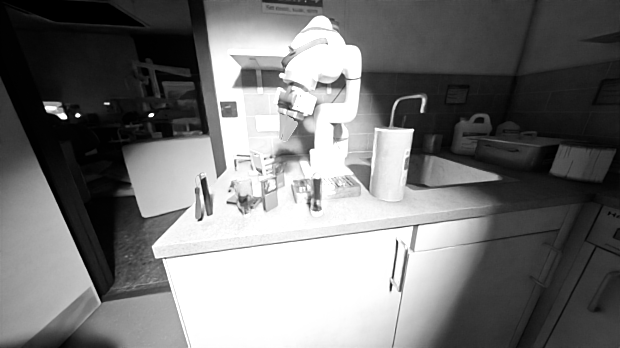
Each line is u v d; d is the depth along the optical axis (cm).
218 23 74.5
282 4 76.4
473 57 97.8
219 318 40.7
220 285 38.4
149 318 91.5
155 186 177.1
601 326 49.8
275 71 82.4
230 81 81.0
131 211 192.1
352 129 96.3
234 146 88.9
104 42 310.4
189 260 35.5
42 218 76.5
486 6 91.5
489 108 107.5
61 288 81.8
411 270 47.3
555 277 58.1
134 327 87.7
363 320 49.5
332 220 38.1
